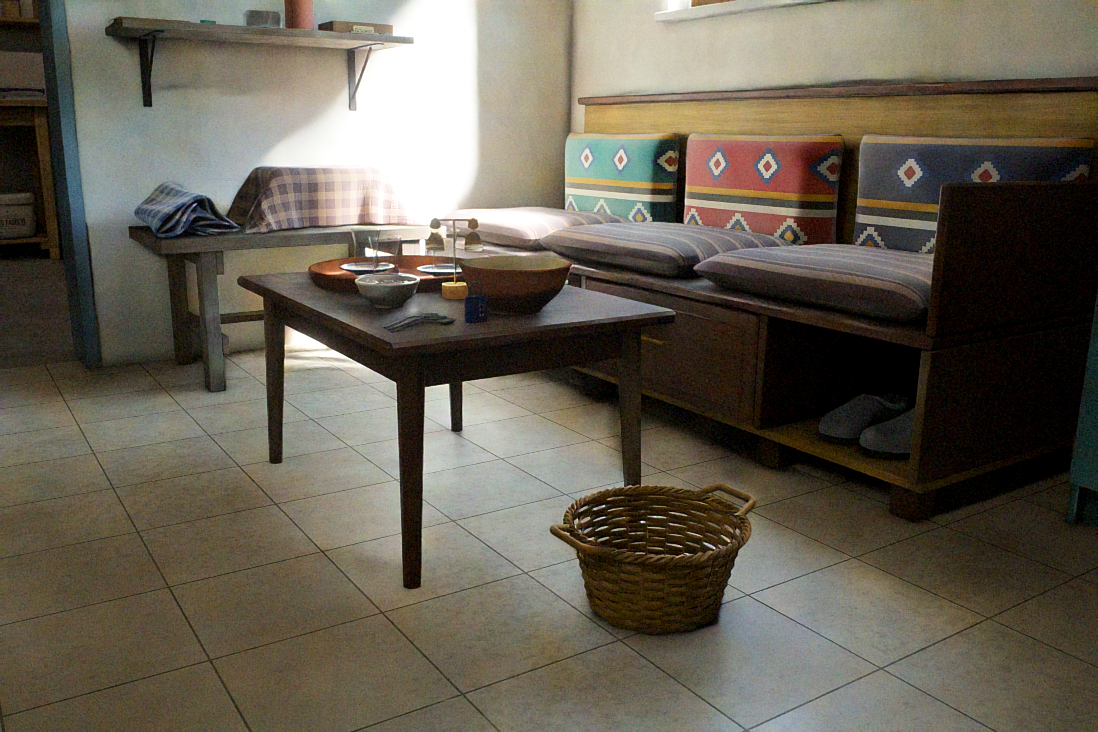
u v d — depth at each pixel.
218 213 2.525
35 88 5.522
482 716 1.147
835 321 1.782
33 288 4.253
